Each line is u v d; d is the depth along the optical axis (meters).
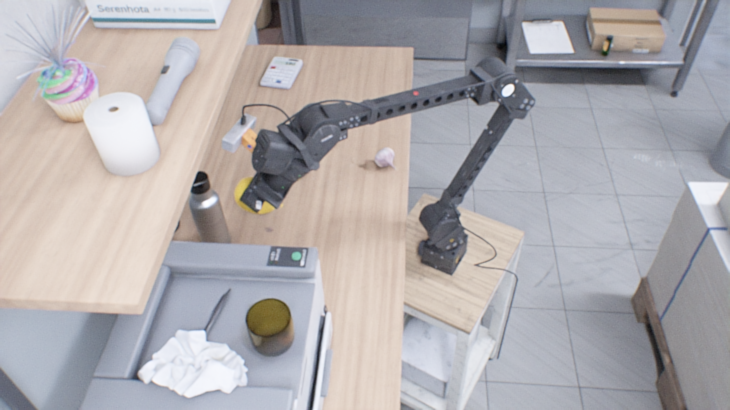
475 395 2.044
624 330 2.200
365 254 1.494
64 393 1.127
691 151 2.841
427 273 1.591
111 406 0.990
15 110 0.901
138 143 0.773
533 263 2.418
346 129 1.143
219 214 1.436
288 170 1.163
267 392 0.999
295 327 1.124
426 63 3.395
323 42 3.394
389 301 1.397
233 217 1.591
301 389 1.071
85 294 0.669
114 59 0.988
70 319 1.136
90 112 0.762
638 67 3.017
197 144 0.838
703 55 3.365
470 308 1.514
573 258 2.429
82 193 0.778
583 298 2.299
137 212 0.752
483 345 2.001
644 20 3.088
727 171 2.691
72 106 0.851
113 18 1.041
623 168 2.776
